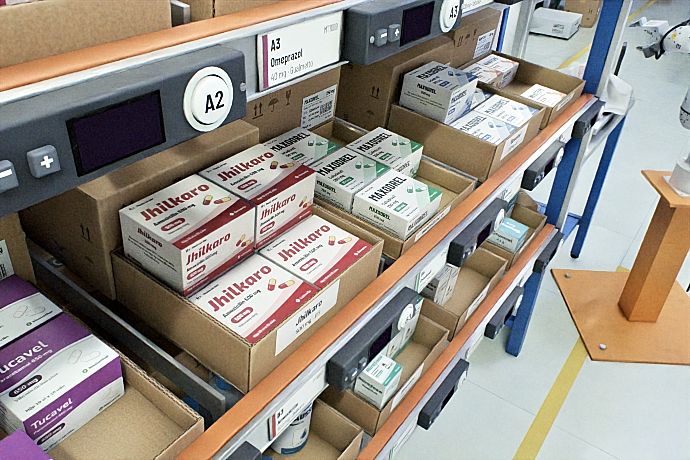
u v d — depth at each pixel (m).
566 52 4.903
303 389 0.634
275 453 0.987
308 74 0.442
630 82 4.330
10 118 0.252
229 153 0.768
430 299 1.245
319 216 0.788
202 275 0.643
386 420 1.055
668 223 1.855
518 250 1.452
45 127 0.262
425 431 1.656
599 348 1.953
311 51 0.435
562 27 5.183
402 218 0.812
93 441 0.557
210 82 0.328
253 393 0.609
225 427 0.572
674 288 2.248
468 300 1.357
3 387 0.523
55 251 0.743
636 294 2.028
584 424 1.704
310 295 0.658
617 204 2.796
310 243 0.734
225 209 0.658
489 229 0.939
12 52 0.295
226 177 0.711
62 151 0.273
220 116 0.344
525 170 1.084
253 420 0.583
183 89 0.319
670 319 2.094
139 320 0.895
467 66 1.395
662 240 1.886
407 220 0.809
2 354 0.552
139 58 0.320
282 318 0.625
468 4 0.628
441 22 0.541
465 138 1.026
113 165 0.299
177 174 0.704
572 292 2.196
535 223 1.621
